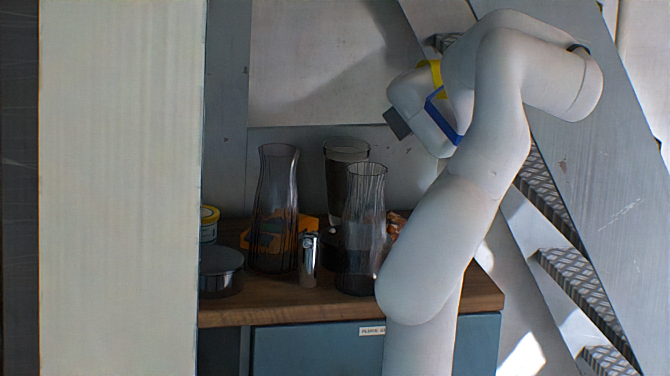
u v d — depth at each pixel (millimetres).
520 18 2375
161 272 1042
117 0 978
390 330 2385
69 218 1016
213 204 3087
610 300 2810
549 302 3546
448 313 2372
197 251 1043
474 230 2220
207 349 3059
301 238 3015
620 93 2683
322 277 2873
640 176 2743
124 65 992
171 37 993
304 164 3103
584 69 2281
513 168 2268
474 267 2944
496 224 3548
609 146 2711
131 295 1043
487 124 2242
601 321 3197
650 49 3493
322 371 2814
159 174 1020
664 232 2790
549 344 3679
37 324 1031
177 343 1061
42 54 978
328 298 2796
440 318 2368
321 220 3108
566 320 3571
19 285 1020
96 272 1032
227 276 2760
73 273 1029
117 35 985
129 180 1017
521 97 2282
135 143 1010
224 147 3055
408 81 2594
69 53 982
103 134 1003
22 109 983
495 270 3585
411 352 2368
